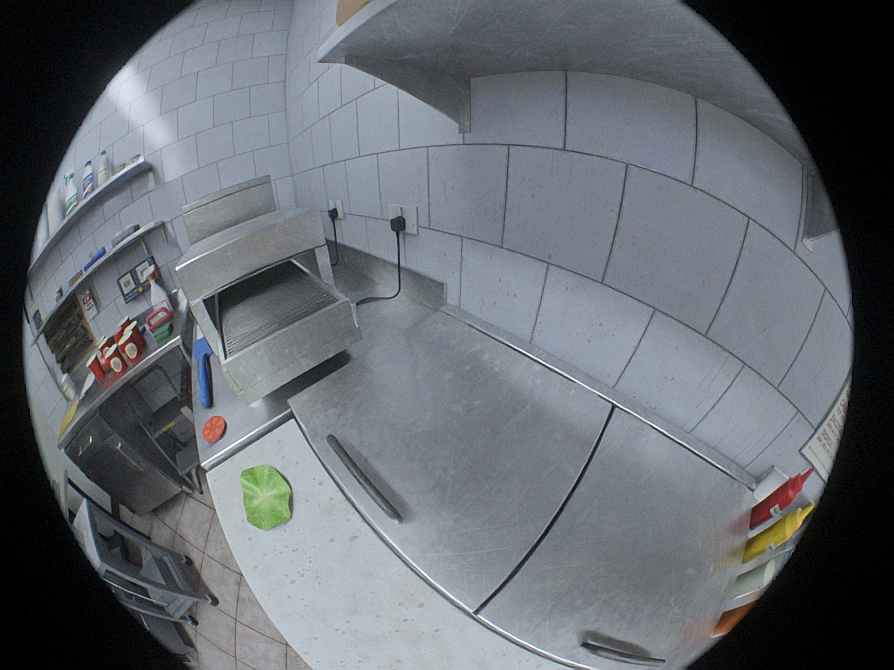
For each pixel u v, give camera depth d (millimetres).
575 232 356
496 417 384
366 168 639
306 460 358
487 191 432
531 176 358
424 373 462
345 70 463
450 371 466
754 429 178
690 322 264
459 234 534
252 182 624
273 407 439
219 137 659
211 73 366
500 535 240
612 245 321
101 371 392
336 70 482
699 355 264
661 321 304
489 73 270
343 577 217
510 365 475
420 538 241
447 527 253
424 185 530
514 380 444
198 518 743
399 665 113
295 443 382
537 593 172
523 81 258
